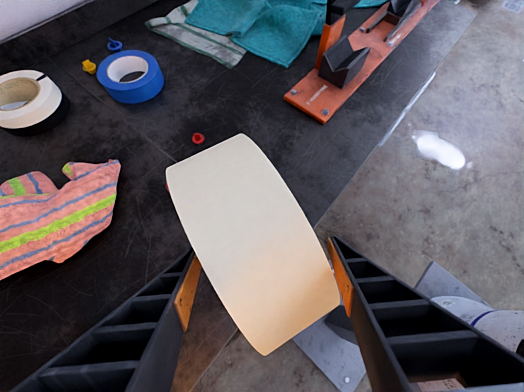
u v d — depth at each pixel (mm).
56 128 476
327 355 1092
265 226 104
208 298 364
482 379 73
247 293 101
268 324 108
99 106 504
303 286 109
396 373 62
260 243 103
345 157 483
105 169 400
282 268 104
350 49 547
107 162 450
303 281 109
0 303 348
